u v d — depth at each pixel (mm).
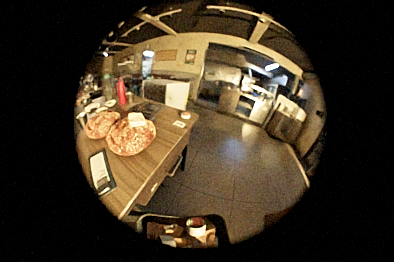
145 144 230
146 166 195
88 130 145
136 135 211
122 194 101
